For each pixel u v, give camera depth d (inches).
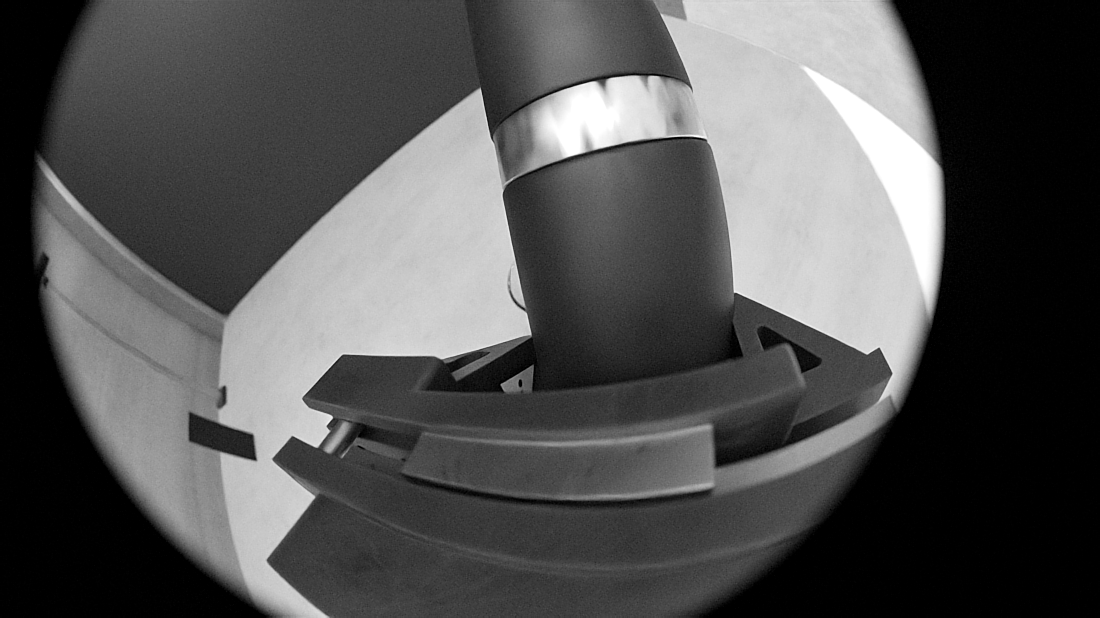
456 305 18.78
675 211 2.26
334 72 26.08
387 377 2.25
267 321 28.43
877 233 7.79
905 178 7.06
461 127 29.64
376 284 23.17
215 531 17.09
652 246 2.27
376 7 24.19
